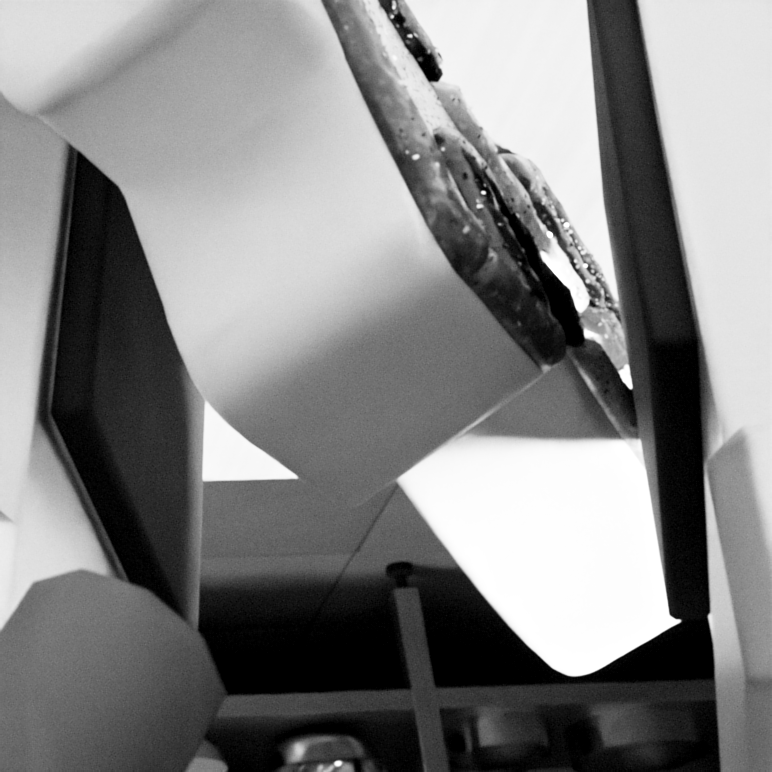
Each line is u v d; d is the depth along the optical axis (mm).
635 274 81
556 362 85
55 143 95
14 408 83
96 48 73
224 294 78
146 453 94
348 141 79
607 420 102
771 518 64
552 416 101
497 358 82
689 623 3042
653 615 112
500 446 102
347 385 79
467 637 3032
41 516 81
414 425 84
